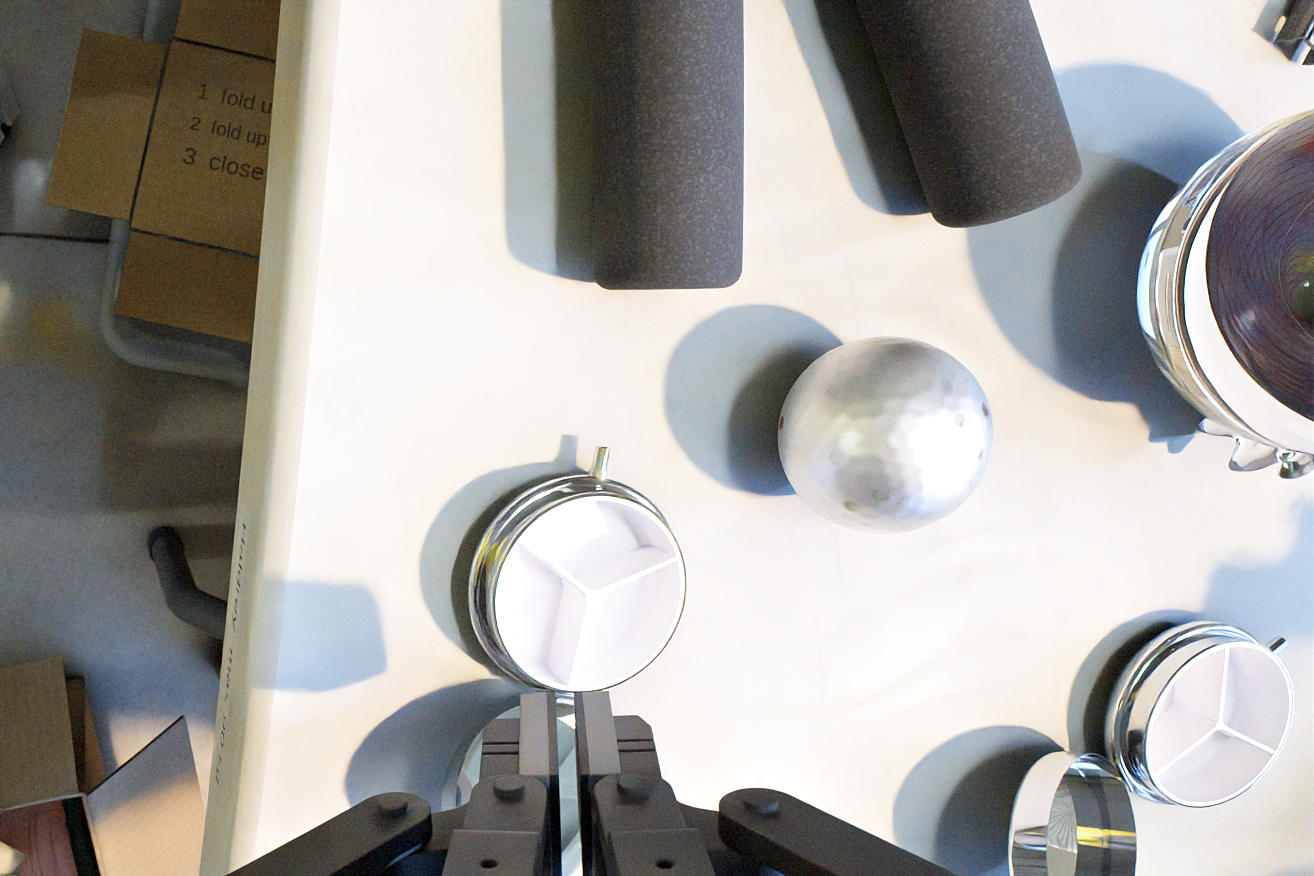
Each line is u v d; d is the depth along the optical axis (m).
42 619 1.034
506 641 0.245
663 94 0.212
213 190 0.722
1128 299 0.249
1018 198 0.217
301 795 0.267
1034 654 0.265
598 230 0.230
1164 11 0.237
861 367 0.221
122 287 0.734
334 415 0.251
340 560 0.257
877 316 0.249
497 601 0.243
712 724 0.266
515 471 0.254
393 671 0.262
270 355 0.258
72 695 0.997
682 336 0.249
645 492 0.256
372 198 0.243
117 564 1.026
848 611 0.262
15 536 1.020
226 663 0.289
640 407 0.252
